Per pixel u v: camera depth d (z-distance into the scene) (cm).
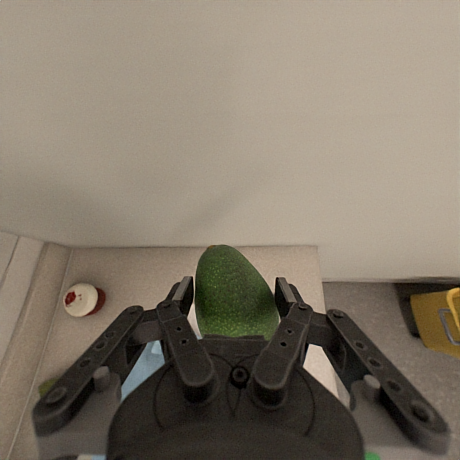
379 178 21.2
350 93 12.5
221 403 7.5
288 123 14.6
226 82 11.9
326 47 10.3
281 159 18.4
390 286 126.6
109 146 17.0
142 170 20.2
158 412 7.2
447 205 27.2
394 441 7.2
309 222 33.4
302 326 10.4
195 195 25.0
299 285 45.0
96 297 43.0
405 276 105.7
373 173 20.3
